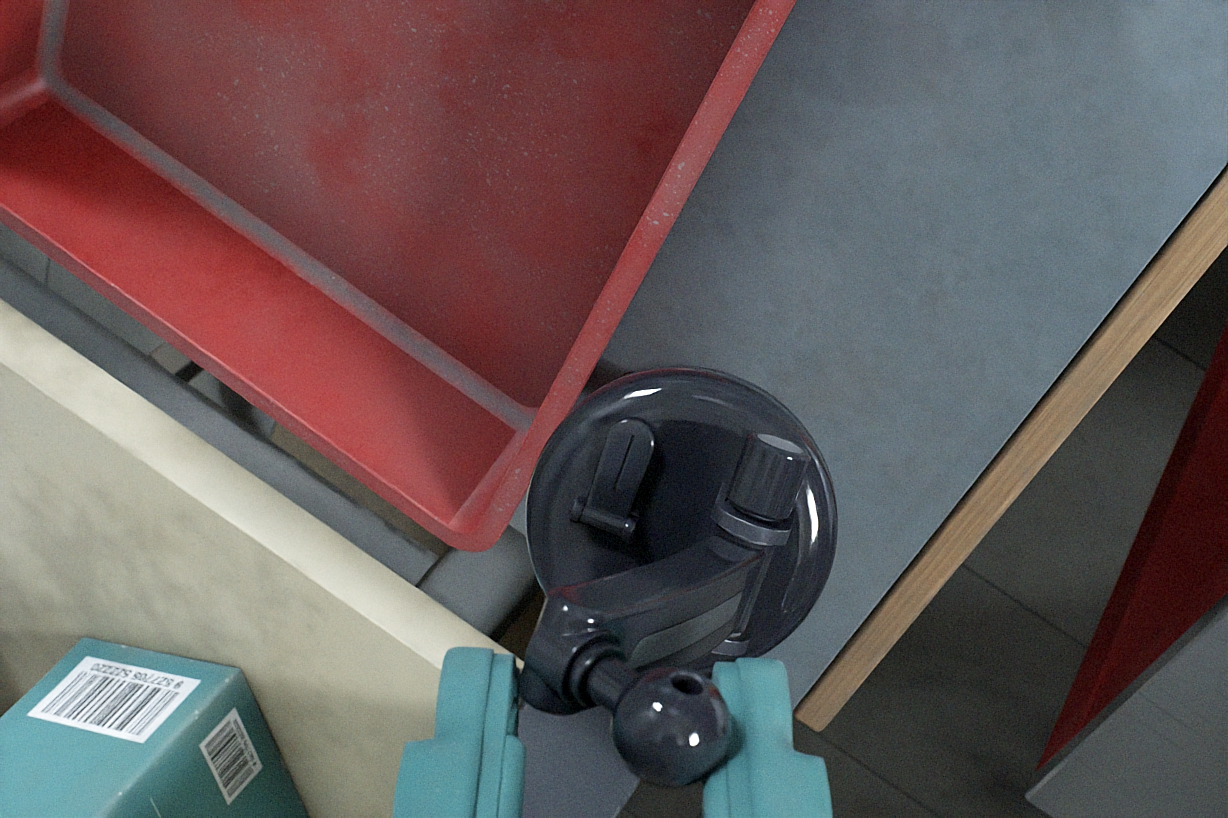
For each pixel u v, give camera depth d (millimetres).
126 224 629
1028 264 503
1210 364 1001
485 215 589
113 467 716
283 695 757
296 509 713
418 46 560
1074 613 1591
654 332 587
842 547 604
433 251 610
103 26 623
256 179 631
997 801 1786
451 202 593
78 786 717
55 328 770
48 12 626
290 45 586
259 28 588
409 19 555
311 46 581
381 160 597
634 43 520
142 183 642
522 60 543
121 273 616
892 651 1731
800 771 237
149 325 615
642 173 547
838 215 524
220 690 750
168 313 613
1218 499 875
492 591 758
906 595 603
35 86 647
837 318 547
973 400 540
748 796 233
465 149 576
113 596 776
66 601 799
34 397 713
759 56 434
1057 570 1571
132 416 715
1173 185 468
